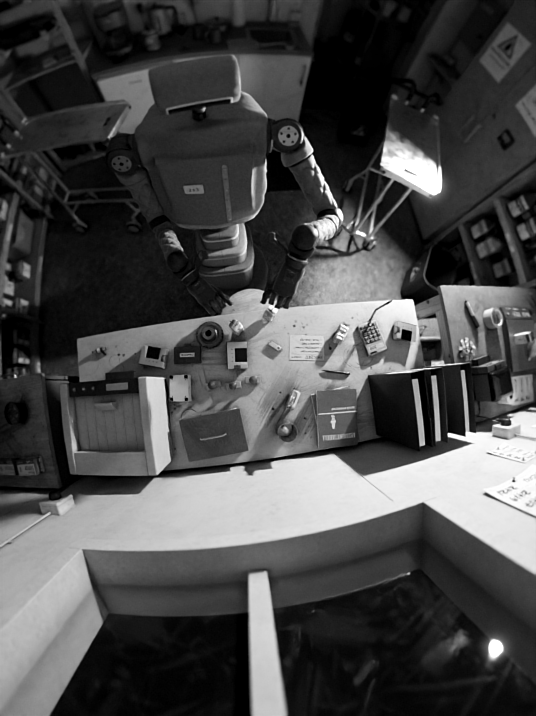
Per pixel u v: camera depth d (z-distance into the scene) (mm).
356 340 1076
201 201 776
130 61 896
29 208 1491
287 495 692
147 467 778
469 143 1113
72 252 1690
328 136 1944
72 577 371
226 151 590
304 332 1057
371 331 1067
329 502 612
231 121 517
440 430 801
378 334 1068
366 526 493
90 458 759
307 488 721
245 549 469
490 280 1481
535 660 153
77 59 786
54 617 280
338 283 1866
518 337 926
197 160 591
